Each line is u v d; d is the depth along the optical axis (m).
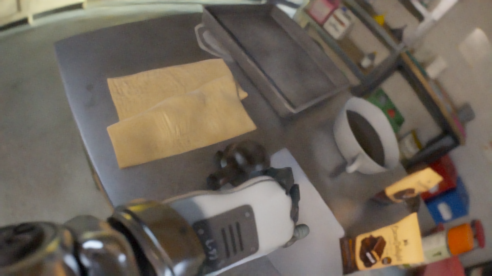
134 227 0.101
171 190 0.365
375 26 1.595
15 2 1.009
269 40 0.673
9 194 0.823
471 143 1.586
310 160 0.515
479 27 1.180
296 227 0.207
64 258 0.065
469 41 1.305
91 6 1.611
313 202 0.460
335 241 0.437
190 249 0.108
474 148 1.572
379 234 0.348
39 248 0.061
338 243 0.437
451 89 1.597
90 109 0.364
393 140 0.610
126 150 0.339
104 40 0.441
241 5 0.645
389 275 0.456
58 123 1.116
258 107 0.525
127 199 0.328
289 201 0.165
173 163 0.387
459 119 1.502
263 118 0.515
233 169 0.376
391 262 0.309
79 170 1.071
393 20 1.756
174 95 0.449
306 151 0.522
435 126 1.833
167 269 0.096
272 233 0.155
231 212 0.139
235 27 0.638
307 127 0.561
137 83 0.426
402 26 1.719
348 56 1.893
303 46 0.733
